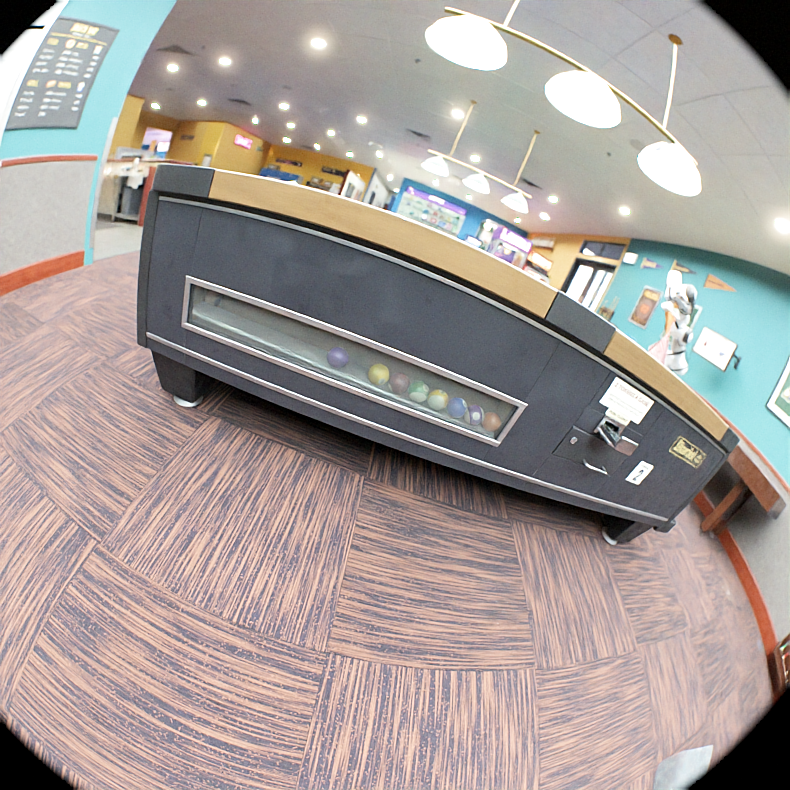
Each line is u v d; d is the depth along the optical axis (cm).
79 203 122.5
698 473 78.0
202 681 34.6
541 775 22.7
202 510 69.6
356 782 23.6
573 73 59.1
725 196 118.7
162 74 242.0
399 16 125.8
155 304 71.3
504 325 64.7
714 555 123.9
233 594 54.9
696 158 112.8
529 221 798.6
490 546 94.0
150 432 81.6
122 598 40.2
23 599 21.8
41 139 56.0
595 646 62.1
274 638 49.8
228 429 98.0
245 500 78.3
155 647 35.6
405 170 828.8
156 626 39.7
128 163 296.5
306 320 69.3
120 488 61.5
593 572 93.2
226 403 108.3
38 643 17.1
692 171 60.7
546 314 60.5
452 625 65.2
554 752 29.1
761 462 126.9
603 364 65.0
